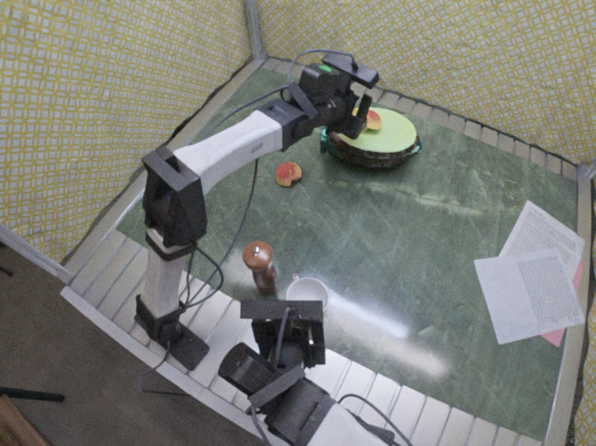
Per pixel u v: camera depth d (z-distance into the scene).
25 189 0.641
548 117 0.888
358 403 0.640
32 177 0.649
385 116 0.888
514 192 0.896
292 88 0.567
